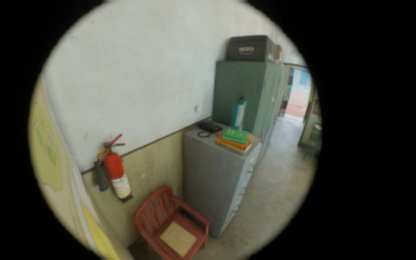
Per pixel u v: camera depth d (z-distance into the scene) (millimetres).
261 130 1581
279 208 1722
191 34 991
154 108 983
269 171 2460
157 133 1083
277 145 3280
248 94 1182
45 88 466
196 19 971
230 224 1480
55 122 517
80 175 692
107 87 714
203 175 1270
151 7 710
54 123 484
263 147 2228
